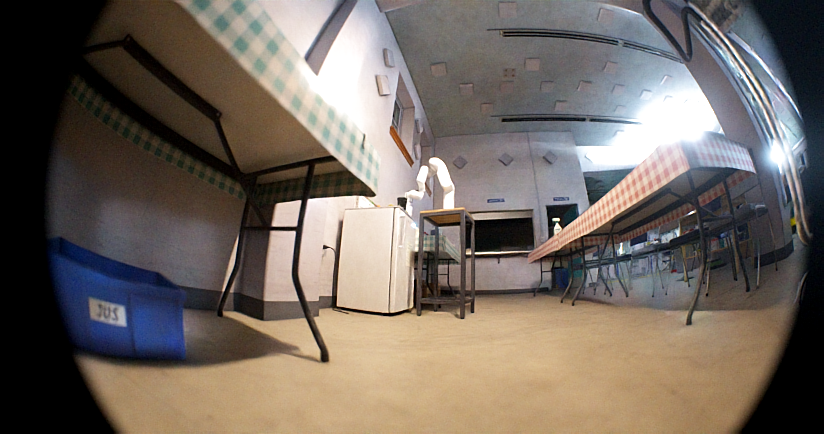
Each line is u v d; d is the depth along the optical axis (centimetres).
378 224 182.3
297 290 63.9
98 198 21.7
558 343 74.3
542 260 383.7
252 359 42.8
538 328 107.4
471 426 28.5
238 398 23.5
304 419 25.2
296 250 68.4
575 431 20.5
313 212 134.2
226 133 62.3
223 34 21.9
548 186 538.1
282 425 21.4
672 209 111.2
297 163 79.8
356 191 91.4
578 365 48.4
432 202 588.6
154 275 36.0
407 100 442.5
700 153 45.8
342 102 165.2
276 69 36.8
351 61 173.7
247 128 61.8
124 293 15.3
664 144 59.9
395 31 331.8
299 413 26.6
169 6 12.9
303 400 31.5
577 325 99.4
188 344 33.3
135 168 40.4
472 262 202.0
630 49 272.0
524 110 515.0
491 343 86.9
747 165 33.4
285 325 88.7
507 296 396.7
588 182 866.6
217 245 84.7
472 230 210.6
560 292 388.6
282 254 106.5
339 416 29.0
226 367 32.7
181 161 61.4
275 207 104.5
